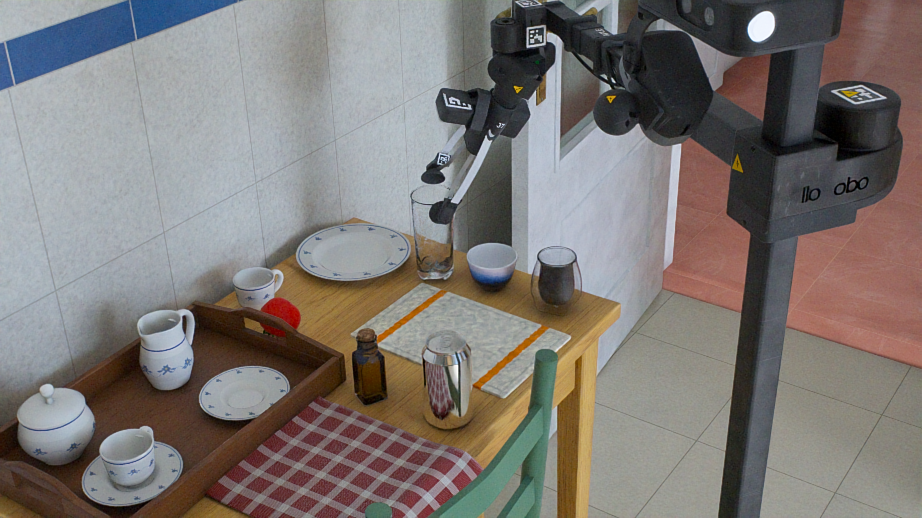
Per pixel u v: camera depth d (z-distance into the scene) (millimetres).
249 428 1486
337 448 1512
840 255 3418
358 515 1400
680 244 3498
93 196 1609
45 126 1512
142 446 1460
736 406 1303
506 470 1356
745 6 1013
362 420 1559
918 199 3719
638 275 3032
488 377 1645
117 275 1686
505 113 1690
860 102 1151
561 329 1756
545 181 2318
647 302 3163
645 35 1184
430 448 1501
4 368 1562
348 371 1673
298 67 1893
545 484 2567
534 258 2358
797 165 1116
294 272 1924
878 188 1178
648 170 2941
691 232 3562
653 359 2976
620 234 2830
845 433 2698
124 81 1600
